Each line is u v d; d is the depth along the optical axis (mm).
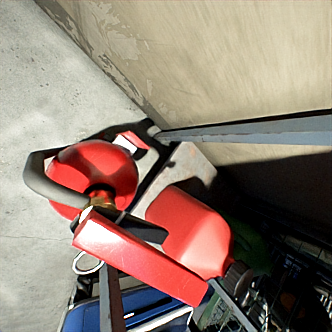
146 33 235
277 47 151
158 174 413
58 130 432
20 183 412
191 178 482
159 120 530
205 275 252
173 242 268
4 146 379
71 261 536
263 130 202
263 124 208
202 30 180
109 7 235
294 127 171
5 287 447
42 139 417
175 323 524
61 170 151
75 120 448
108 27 275
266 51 160
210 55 202
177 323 531
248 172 456
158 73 303
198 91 278
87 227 85
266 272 377
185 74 260
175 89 315
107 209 113
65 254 520
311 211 426
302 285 548
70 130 447
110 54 350
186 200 330
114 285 251
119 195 180
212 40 183
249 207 646
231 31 163
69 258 530
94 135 485
